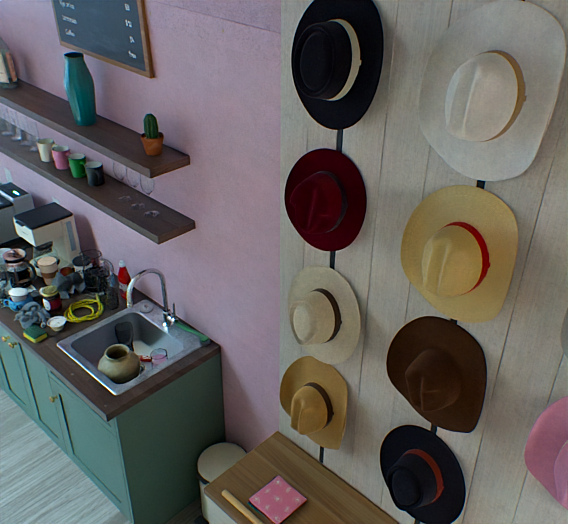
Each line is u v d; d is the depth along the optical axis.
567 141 1.492
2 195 3.730
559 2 1.394
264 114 2.195
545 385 1.801
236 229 2.578
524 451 1.951
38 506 3.378
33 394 3.468
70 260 3.550
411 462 2.193
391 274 2.041
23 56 3.261
